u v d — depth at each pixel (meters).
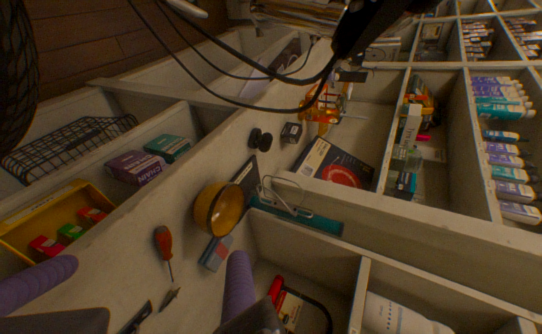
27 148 0.817
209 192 0.488
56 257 0.161
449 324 0.640
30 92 0.410
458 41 1.870
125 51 1.141
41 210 0.504
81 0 0.980
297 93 0.938
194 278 0.590
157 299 0.496
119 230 0.388
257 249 0.899
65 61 0.967
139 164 0.609
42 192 0.534
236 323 0.093
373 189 1.154
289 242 0.762
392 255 0.863
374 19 0.132
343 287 0.776
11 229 0.475
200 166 0.520
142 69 1.130
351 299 0.799
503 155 0.882
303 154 1.082
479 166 0.842
